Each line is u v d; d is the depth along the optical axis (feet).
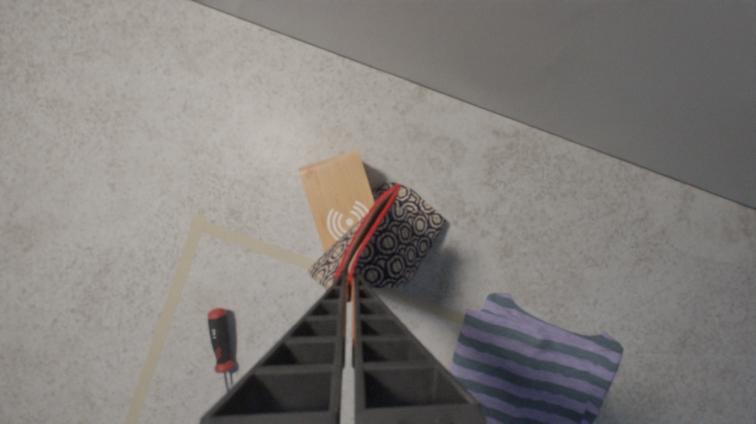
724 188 1.200
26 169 1.212
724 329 1.296
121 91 1.213
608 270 1.278
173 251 1.234
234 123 1.226
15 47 1.199
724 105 0.763
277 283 1.247
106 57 1.208
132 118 1.217
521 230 1.265
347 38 1.082
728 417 1.306
